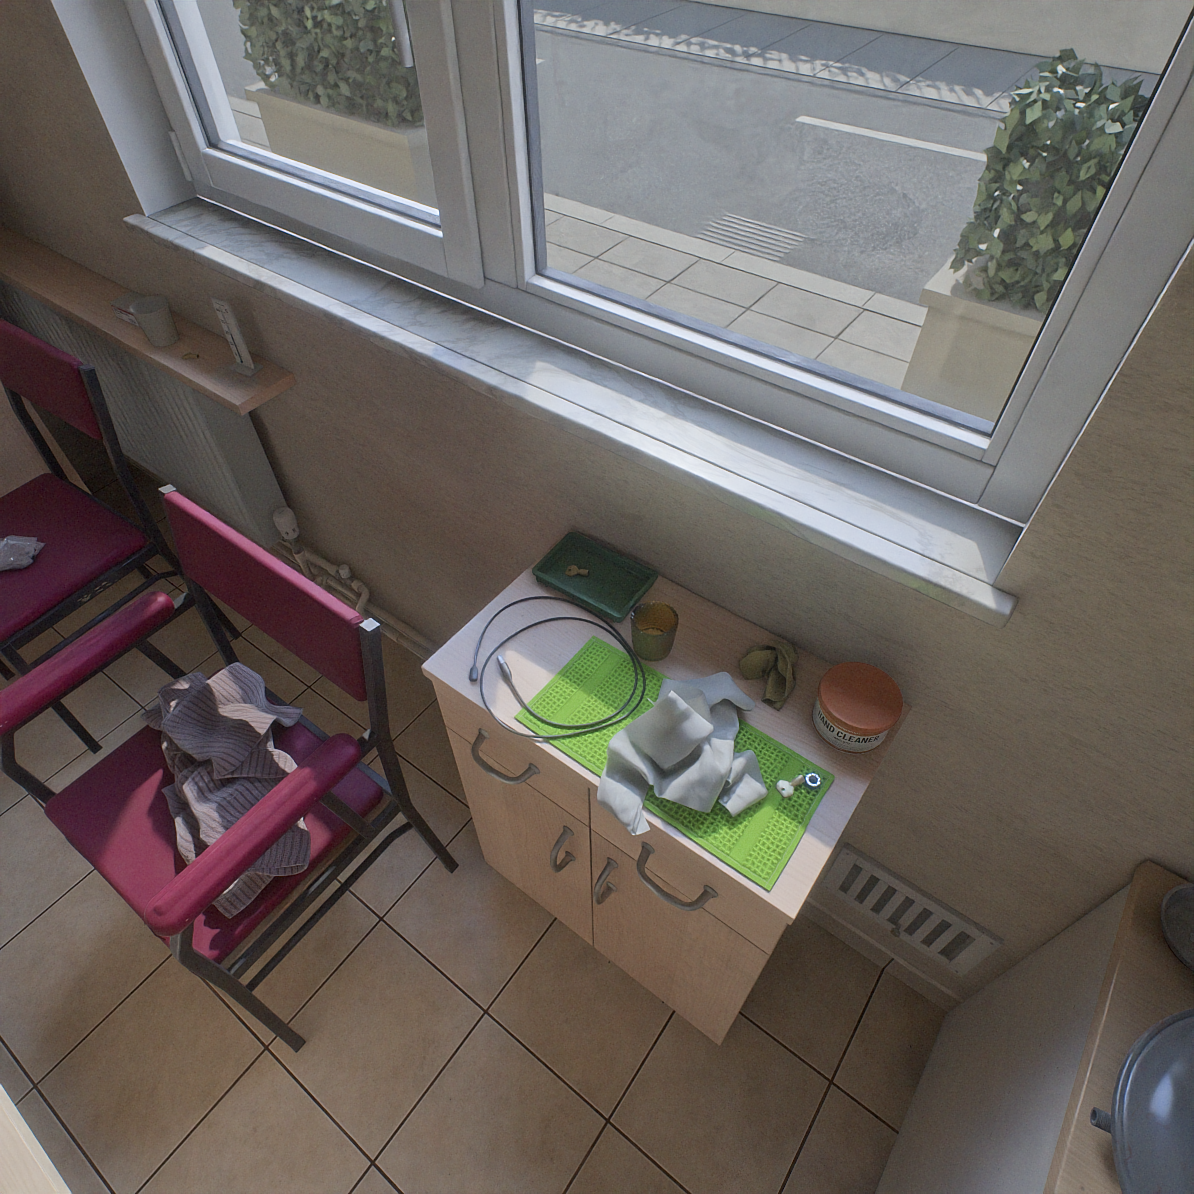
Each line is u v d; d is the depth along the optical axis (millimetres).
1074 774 943
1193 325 592
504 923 1632
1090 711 871
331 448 1640
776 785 956
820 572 992
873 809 1248
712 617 1144
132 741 1410
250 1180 1352
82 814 1316
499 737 1100
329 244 1389
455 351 1171
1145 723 837
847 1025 1499
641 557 1207
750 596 1105
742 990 1137
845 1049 1473
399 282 1312
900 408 932
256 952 1210
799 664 1086
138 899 1221
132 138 1423
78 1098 1436
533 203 1087
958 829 1147
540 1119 1405
